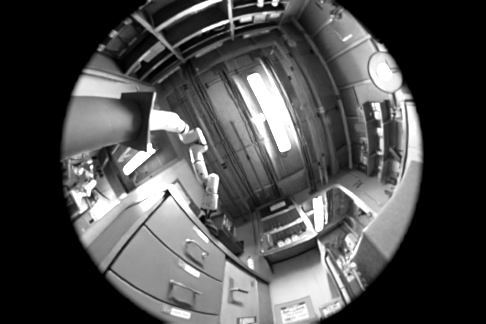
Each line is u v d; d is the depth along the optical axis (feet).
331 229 7.553
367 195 3.242
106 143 0.578
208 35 3.087
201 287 0.787
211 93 5.039
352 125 4.755
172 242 0.934
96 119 0.381
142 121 0.955
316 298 1.225
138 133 0.974
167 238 0.908
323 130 5.011
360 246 1.014
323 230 7.404
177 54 2.892
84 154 3.024
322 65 3.948
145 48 1.846
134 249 0.499
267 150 5.626
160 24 1.266
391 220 0.589
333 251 9.236
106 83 1.401
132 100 0.876
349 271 3.202
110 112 0.513
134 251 0.487
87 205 3.051
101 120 0.434
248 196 5.799
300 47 4.143
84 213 2.570
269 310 1.338
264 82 4.887
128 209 1.394
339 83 4.195
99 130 0.437
